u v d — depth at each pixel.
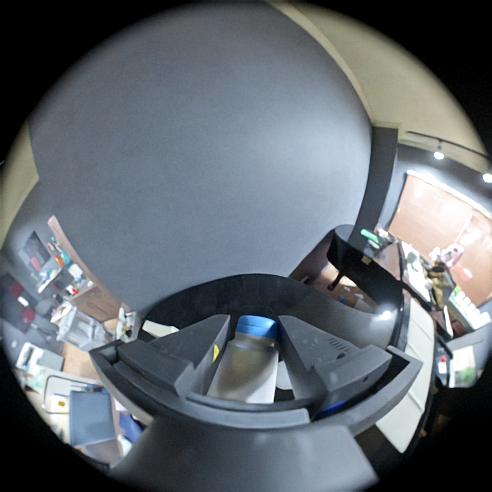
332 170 0.554
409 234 0.723
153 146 0.170
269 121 0.254
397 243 0.701
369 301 1.121
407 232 0.757
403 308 0.201
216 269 0.585
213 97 0.131
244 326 0.081
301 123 0.284
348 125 0.317
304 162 0.440
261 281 0.538
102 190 0.139
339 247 0.863
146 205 0.268
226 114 0.194
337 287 1.486
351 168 0.639
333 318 0.339
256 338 0.071
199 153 0.259
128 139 0.106
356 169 0.687
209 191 0.359
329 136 0.366
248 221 0.514
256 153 0.336
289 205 0.571
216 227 0.457
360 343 0.220
